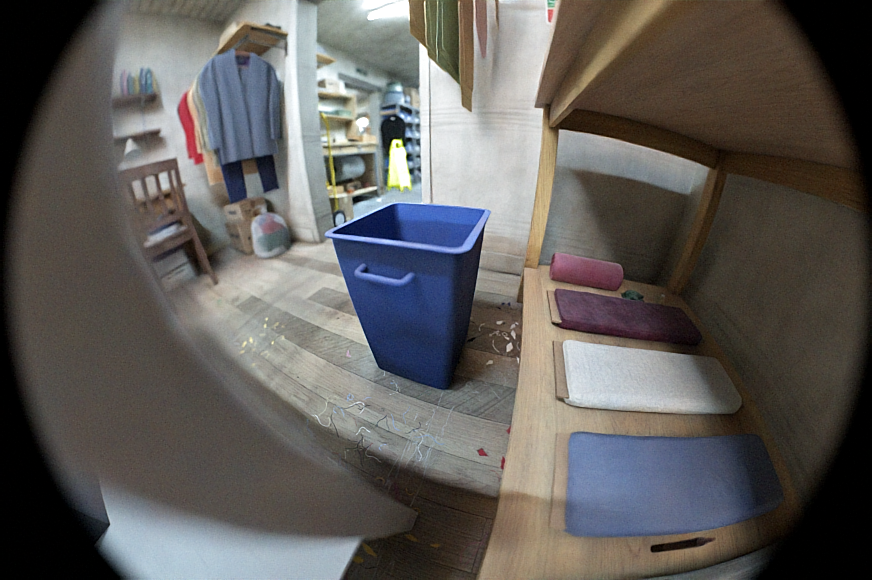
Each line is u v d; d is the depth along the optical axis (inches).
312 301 41.35
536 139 35.80
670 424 11.49
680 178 27.40
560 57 10.90
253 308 38.24
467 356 30.49
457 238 27.30
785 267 8.46
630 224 35.99
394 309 20.07
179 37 23.72
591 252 41.98
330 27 68.00
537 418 14.96
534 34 25.55
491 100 34.83
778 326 8.73
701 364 13.88
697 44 3.73
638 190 32.43
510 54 29.05
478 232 17.68
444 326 18.96
